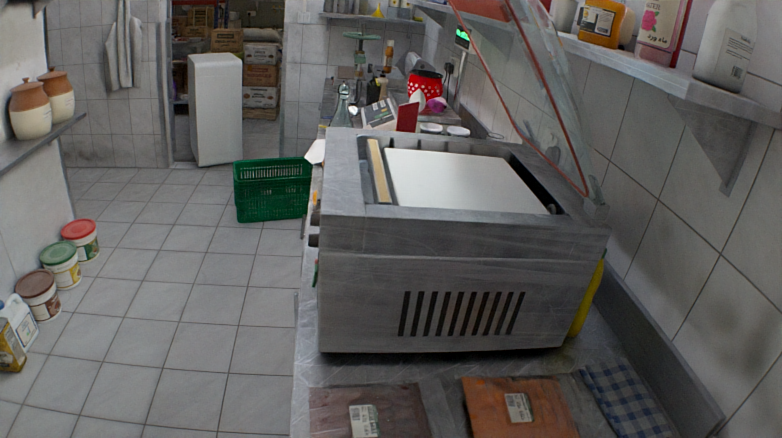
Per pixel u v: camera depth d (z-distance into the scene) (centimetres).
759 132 54.9
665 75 48.7
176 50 406.3
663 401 71.2
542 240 67.0
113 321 183.7
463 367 76.9
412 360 77.0
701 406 61.6
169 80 331.7
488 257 67.3
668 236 77.2
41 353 155.9
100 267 215.1
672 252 75.8
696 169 69.7
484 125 179.7
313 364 73.0
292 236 271.0
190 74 320.0
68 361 157.0
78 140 305.5
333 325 70.4
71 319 177.9
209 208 286.8
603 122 99.7
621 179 92.9
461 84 179.8
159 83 296.2
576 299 75.1
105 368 159.6
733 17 45.3
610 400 71.6
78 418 135.5
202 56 320.1
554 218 68.0
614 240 95.0
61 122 176.6
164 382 161.4
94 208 265.8
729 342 59.8
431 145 94.0
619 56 58.2
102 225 250.0
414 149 94.0
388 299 68.9
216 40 412.2
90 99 290.7
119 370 160.7
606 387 74.4
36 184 181.2
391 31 304.1
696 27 66.7
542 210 74.9
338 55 308.4
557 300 74.5
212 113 318.3
